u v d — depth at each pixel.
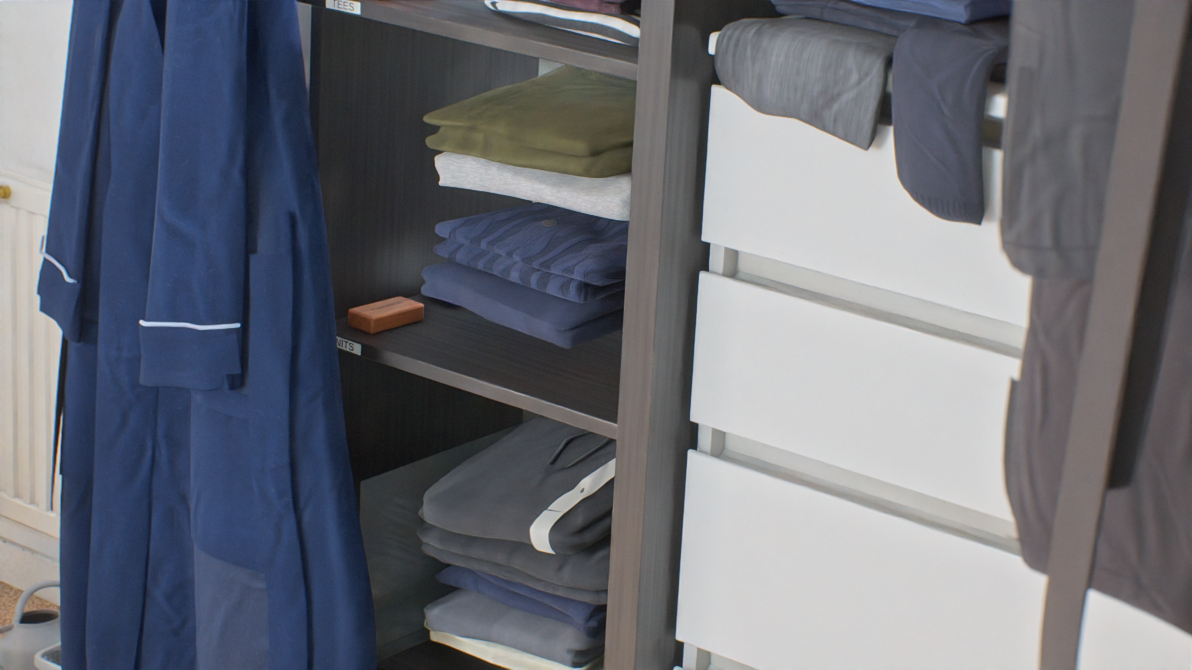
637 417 2.772
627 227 2.914
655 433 2.777
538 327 2.823
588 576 2.879
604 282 2.797
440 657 3.106
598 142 2.790
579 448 3.034
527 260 2.849
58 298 3.036
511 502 2.943
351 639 2.944
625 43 2.749
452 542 2.983
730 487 2.791
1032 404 1.565
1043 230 1.499
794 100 2.610
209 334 2.880
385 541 3.199
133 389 3.009
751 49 2.631
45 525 3.961
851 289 2.701
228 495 2.945
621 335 3.051
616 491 2.809
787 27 2.630
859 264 2.641
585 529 2.891
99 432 3.035
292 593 2.935
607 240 2.889
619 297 2.863
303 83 2.864
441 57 3.083
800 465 2.782
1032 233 1.504
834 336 2.676
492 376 2.907
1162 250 1.398
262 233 2.861
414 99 3.065
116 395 3.015
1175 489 1.536
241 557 2.956
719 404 2.778
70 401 3.083
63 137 2.981
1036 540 1.584
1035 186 1.497
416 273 3.134
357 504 3.147
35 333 3.898
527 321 2.832
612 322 2.854
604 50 2.732
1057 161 1.484
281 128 2.844
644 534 2.802
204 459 2.955
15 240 3.882
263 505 2.921
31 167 3.987
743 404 2.759
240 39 2.793
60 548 3.161
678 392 2.791
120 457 3.038
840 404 2.688
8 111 3.992
